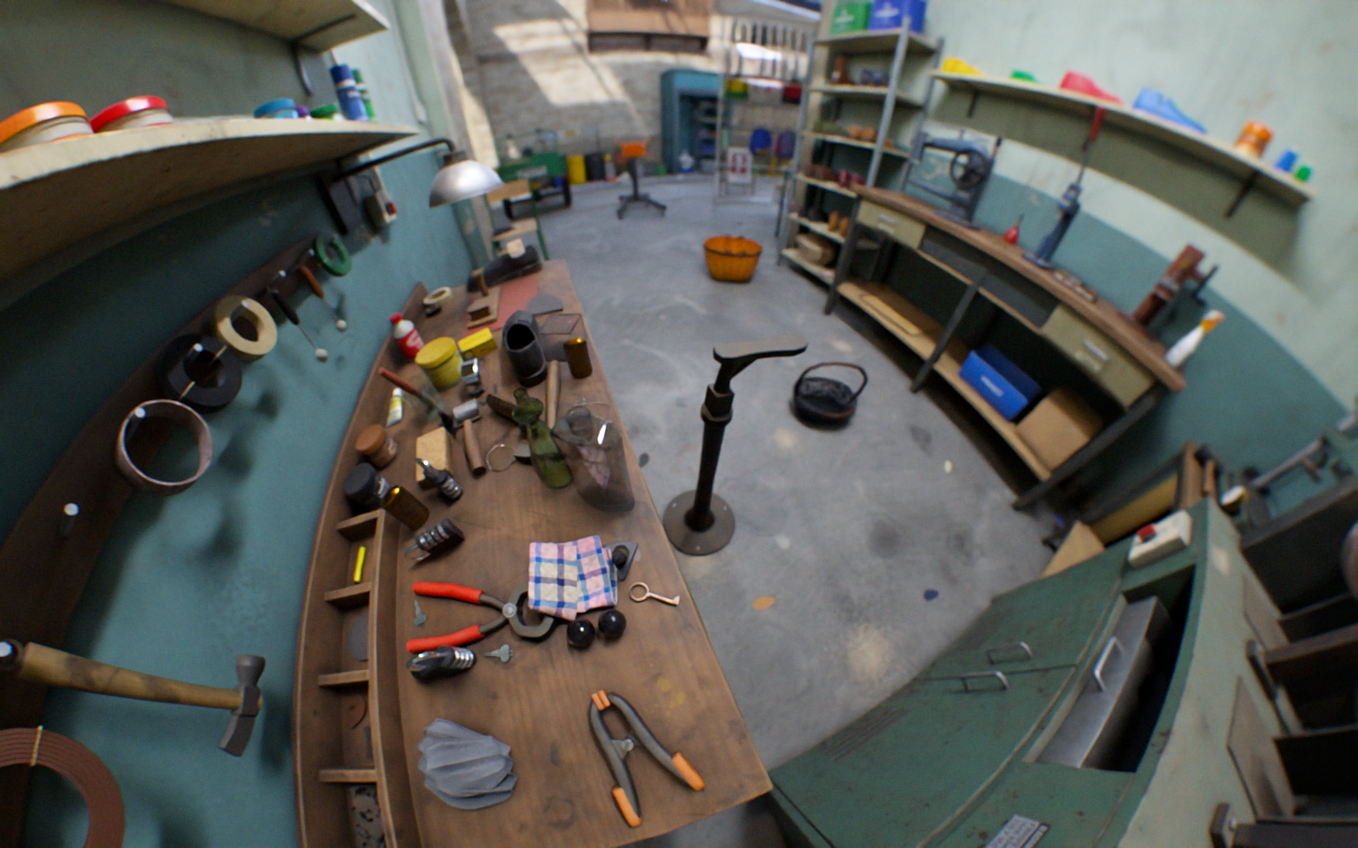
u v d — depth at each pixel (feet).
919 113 3.480
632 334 5.952
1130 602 0.864
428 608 1.210
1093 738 0.472
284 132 0.549
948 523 3.402
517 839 0.660
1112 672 0.636
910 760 1.133
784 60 7.174
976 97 2.532
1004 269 2.735
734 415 4.629
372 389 1.932
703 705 1.009
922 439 4.280
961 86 2.576
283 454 1.072
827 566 3.234
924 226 3.537
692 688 1.052
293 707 0.659
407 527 1.463
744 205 13.113
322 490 1.302
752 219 11.377
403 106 2.576
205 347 0.575
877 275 6.309
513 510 1.542
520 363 1.947
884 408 4.692
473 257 5.697
